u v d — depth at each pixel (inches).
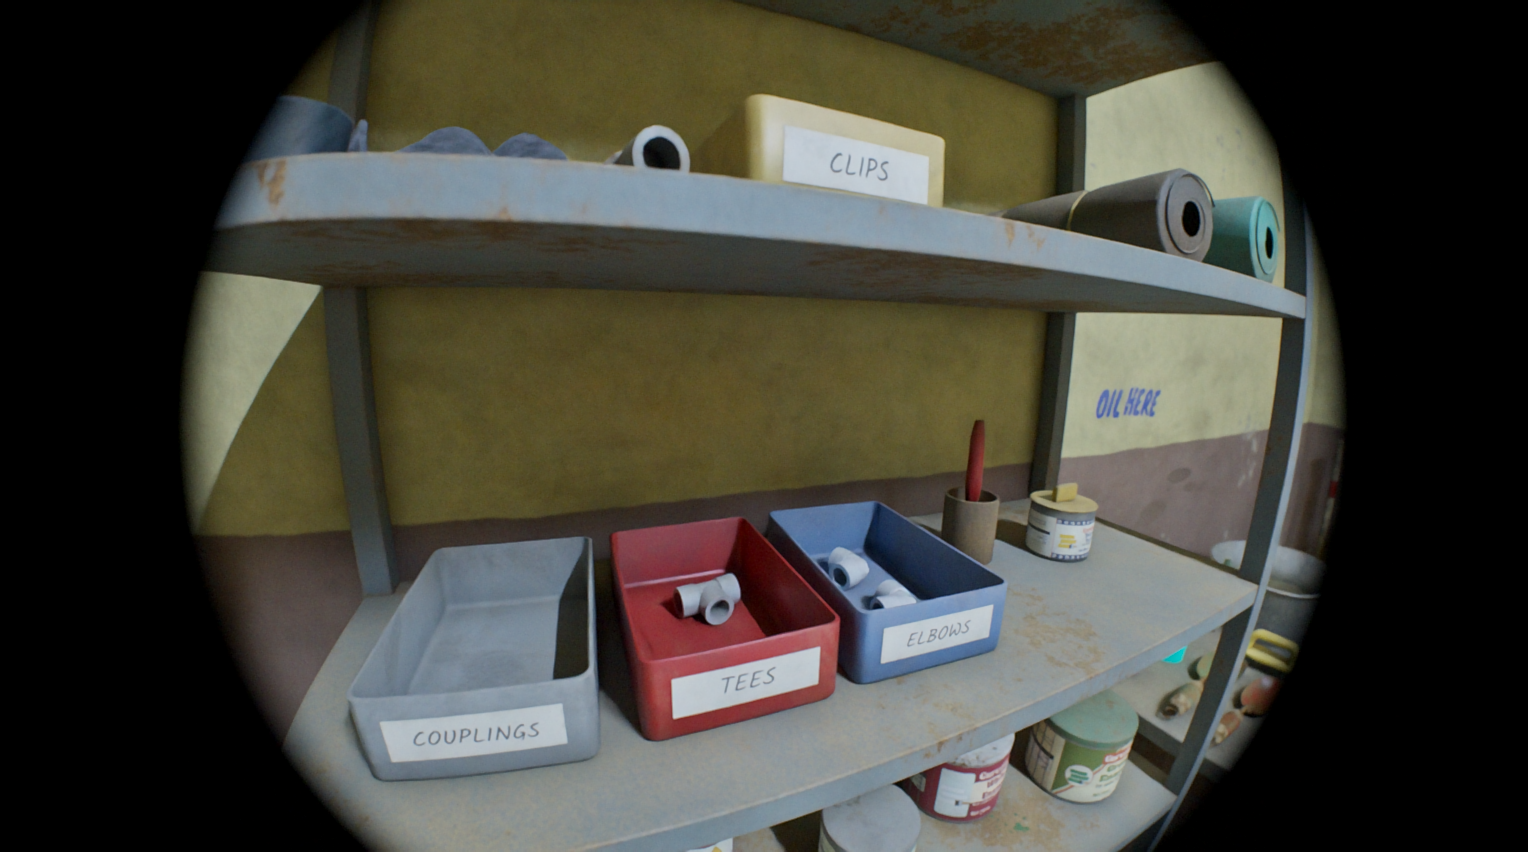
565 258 12.89
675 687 14.11
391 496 22.26
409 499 22.58
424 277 16.91
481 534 24.07
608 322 24.56
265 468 19.93
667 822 11.70
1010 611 21.76
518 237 9.67
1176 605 21.50
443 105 20.19
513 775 12.74
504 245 10.60
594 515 25.97
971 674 17.59
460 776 12.35
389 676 13.97
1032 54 26.66
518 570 21.29
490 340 22.77
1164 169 37.85
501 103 21.05
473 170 7.82
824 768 13.56
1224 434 48.32
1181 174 16.39
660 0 22.54
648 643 19.07
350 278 16.07
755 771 13.44
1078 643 19.15
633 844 11.26
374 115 19.20
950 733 14.79
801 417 29.35
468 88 20.41
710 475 27.92
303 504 20.81
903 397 31.73
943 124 29.38
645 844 11.38
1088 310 29.96
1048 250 12.60
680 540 23.80
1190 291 15.40
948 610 17.55
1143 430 42.04
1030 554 27.57
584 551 22.04
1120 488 42.16
